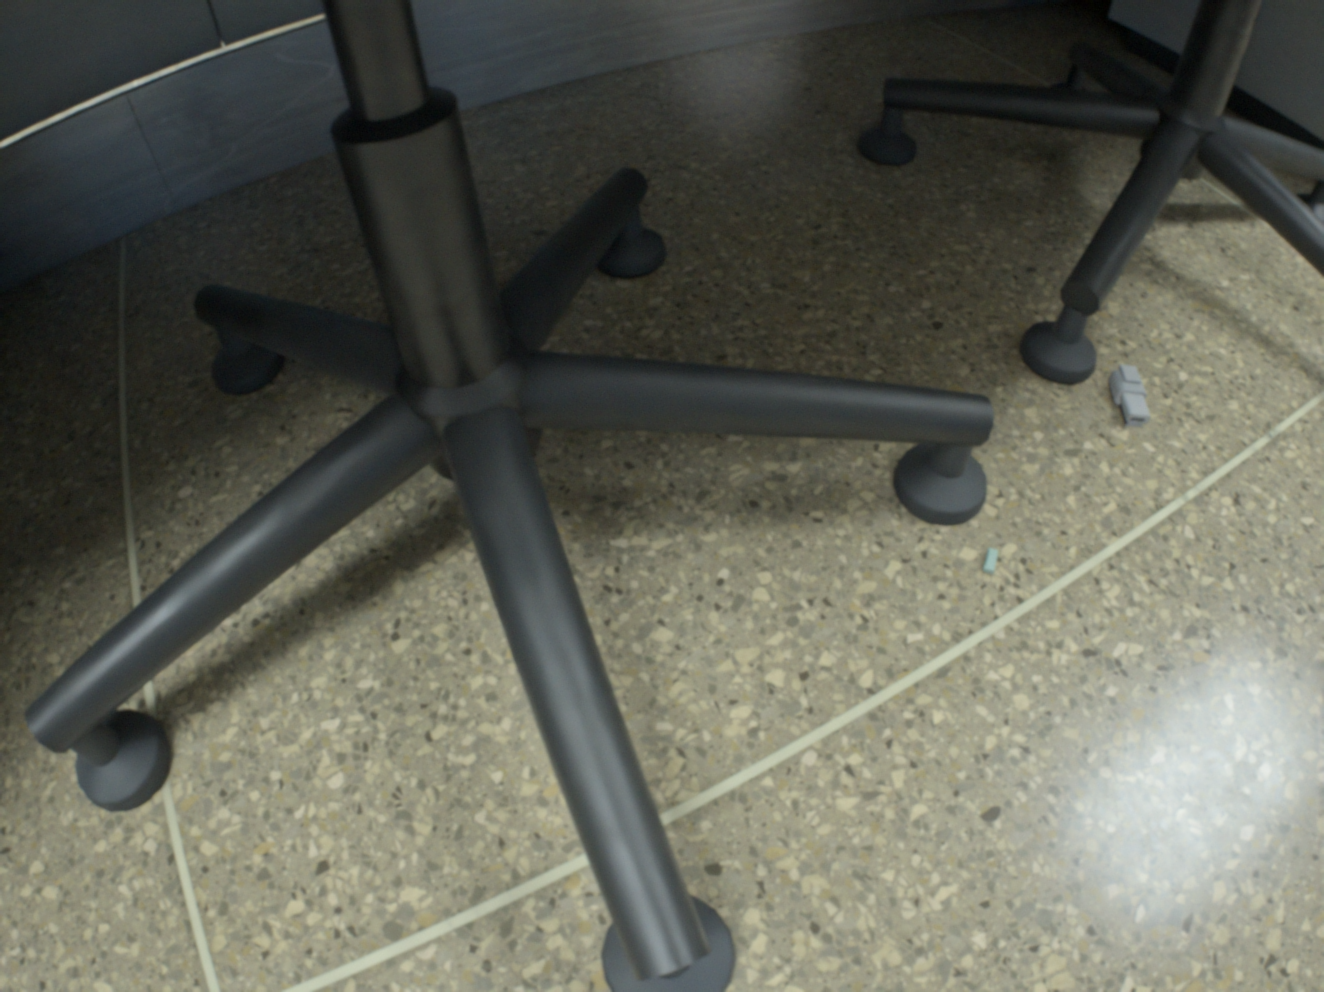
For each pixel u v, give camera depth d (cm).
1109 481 50.8
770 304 61.8
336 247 68.9
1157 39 94.4
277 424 55.4
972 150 77.9
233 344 55.6
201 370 59.5
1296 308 63.1
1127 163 78.0
